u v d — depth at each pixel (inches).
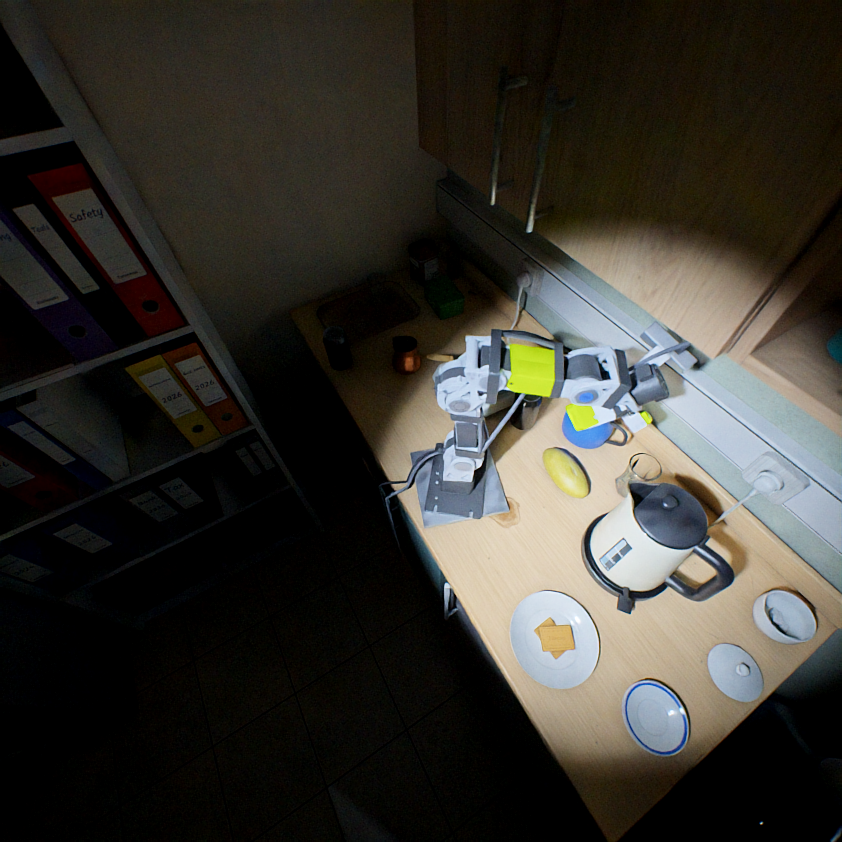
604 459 39.84
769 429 29.62
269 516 62.56
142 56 32.08
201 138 37.35
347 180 46.48
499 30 21.62
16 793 54.05
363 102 41.96
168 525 51.96
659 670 29.77
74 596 53.34
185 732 57.33
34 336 34.50
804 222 14.13
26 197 25.11
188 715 58.45
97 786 54.26
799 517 29.53
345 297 53.76
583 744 27.46
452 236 57.32
